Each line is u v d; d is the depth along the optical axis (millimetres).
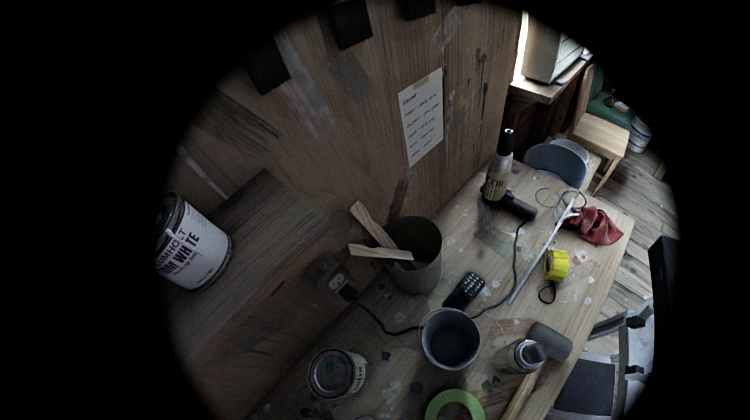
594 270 634
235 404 477
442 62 418
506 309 614
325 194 389
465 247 716
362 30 247
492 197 741
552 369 530
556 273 589
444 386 542
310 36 230
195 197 233
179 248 165
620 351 605
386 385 556
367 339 615
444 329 604
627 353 568
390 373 569
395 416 521
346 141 362
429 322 508
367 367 562
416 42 346
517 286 640
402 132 449
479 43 462
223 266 210
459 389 504
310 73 260
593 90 1673
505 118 945
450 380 547
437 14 337
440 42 383
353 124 354
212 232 200
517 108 791
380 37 297
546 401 498
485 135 753
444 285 665
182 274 178
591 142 1526
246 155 258
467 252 707
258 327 424
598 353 1283
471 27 413
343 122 338
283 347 521
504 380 533
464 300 627
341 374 469
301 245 217
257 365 477
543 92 663
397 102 395
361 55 294
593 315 576
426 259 657
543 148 1088
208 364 362
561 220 679
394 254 567
